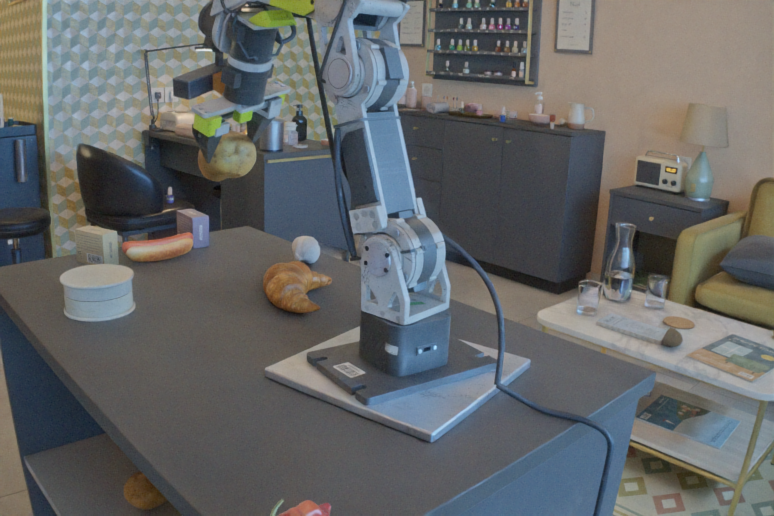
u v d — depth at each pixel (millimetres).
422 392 711
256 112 948
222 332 874
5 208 2945
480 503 604
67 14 3203
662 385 2200
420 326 722
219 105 861
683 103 3148
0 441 1947
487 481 579
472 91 4126
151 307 948
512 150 3564
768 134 2852
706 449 1794
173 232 3898
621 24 3316
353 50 691
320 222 3077
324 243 3121
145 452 592
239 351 820
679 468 1953
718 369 1678
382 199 718
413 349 725
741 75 2898
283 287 944
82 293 874
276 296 945
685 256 2485
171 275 1091
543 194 3465
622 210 3119
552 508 714
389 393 689
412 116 4059
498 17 3864
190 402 690
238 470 576
